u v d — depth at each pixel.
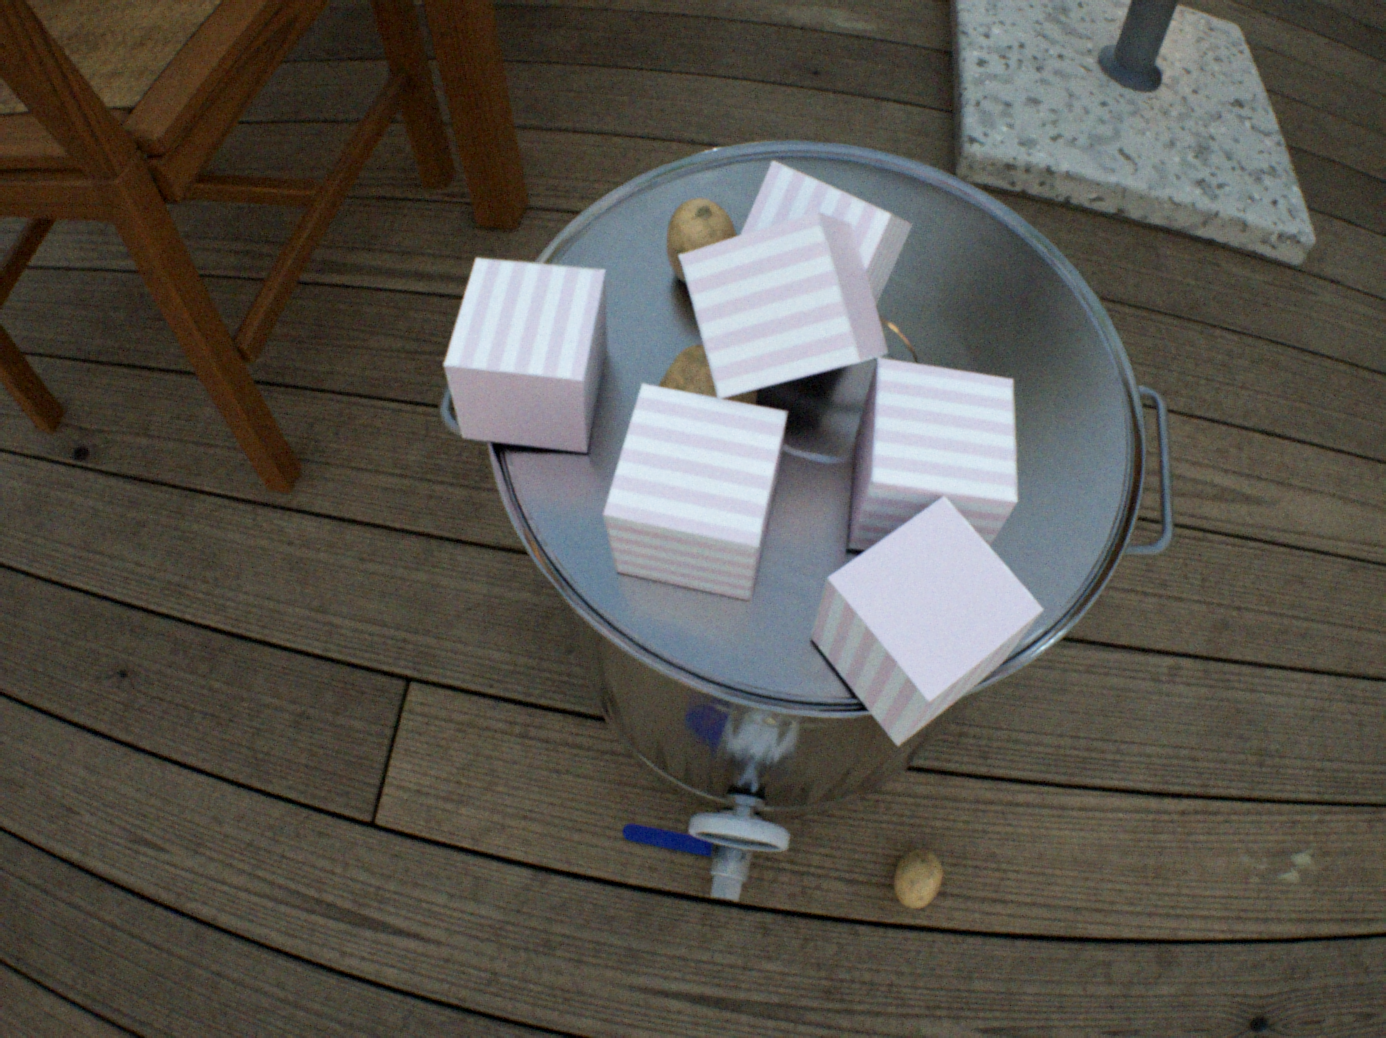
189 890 0.775
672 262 0.533
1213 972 0.720
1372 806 0.796
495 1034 0.727
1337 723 0.820
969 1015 0.724
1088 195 1.096
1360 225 1.140
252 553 0.930
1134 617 0.884
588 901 0.781
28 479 0.976
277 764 0.833
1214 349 1.028
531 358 0.449
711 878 0.789
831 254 0.403
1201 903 0.753
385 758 0.839
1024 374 0.524
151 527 0.945
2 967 0.720
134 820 0.803
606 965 0.756
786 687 0.450
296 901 0.775
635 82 1.229
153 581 0.916
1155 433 0.976
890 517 0.441
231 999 0.729
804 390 0.518
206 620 0.897
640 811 0.817
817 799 0.724
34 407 0.956
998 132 1.095
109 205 0.603
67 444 0.996
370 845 0.801
